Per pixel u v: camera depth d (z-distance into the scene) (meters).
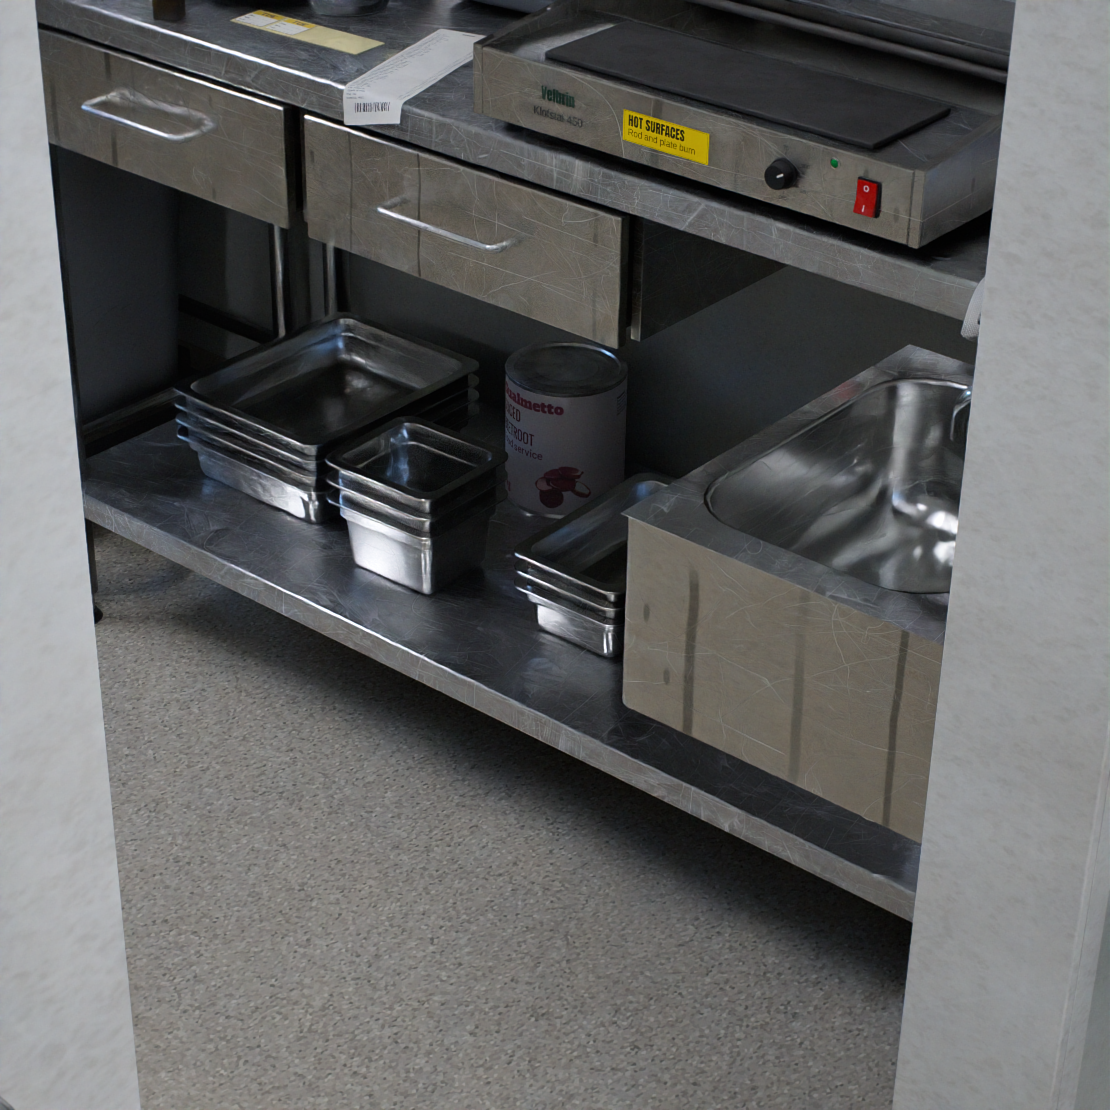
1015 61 1.387
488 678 2.782
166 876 2.811
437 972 2.670
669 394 3.200
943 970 1.702
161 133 2.661
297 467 3.036
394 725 3.087
